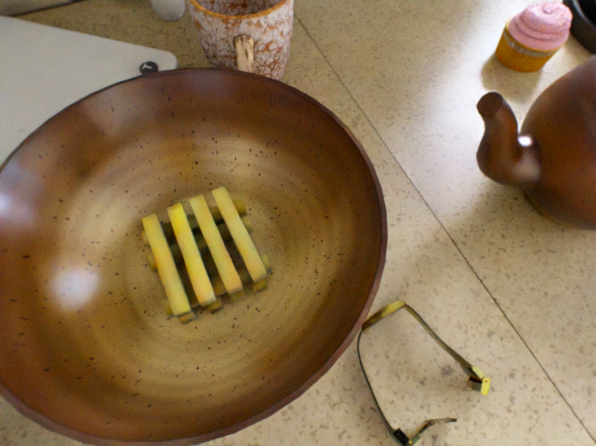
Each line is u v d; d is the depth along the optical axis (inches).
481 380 10.40
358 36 17.44
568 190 10.99
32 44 15.70
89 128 10.81
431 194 13.67
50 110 14.14
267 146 12.11
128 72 15.12
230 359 9.81
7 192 9.46
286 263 11.77
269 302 11.24
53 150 10.30
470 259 12.56
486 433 10.29
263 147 12.17
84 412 7.50
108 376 8.90
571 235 13.04
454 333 11.46
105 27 17.33
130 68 15.22
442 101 15.73
